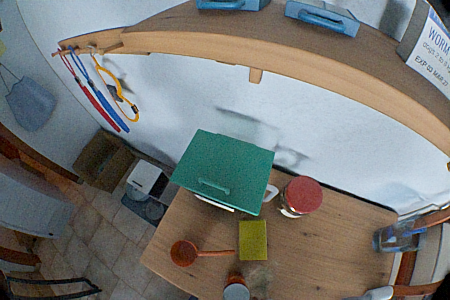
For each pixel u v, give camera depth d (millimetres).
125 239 1029
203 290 316
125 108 679
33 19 333
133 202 1192
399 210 358
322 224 385
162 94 451
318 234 371
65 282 587
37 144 790
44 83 722
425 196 239
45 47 524
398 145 213
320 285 292
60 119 940
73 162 1154
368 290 234
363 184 362
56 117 901
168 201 1080
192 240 389
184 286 321
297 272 323
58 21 319
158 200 941
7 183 510
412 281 179
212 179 280
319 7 79
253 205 251
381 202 381
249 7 99
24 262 564
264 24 81
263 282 319
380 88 53
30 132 715
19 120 575
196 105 425
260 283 318
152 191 975
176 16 102
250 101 328
